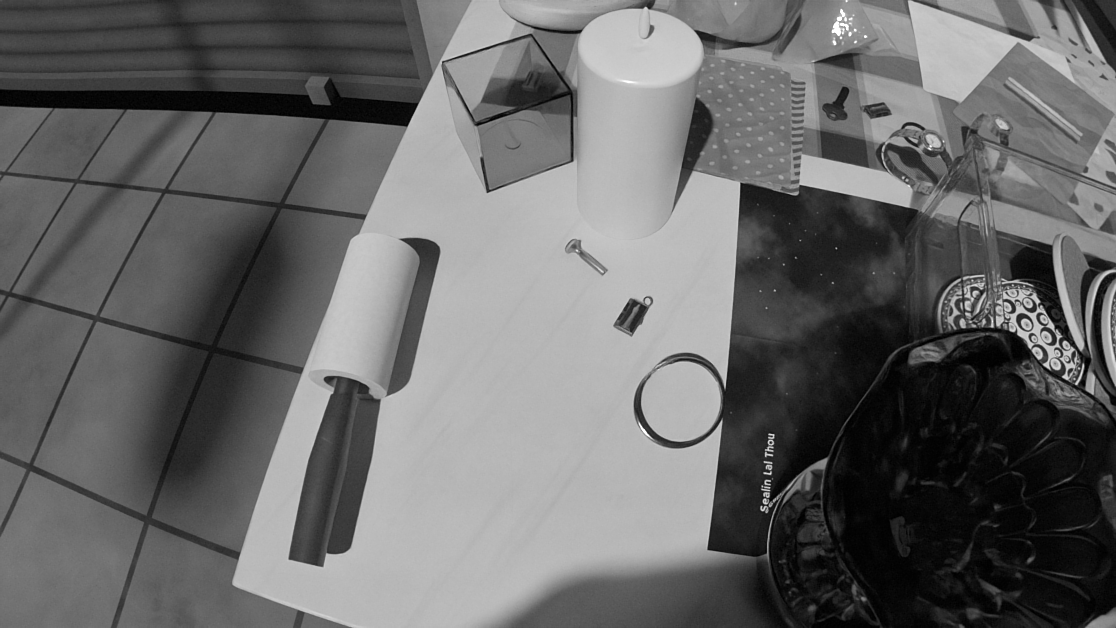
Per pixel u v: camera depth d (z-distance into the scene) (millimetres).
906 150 507
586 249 457
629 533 361
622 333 424
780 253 454
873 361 411
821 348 417
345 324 372
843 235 462
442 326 428
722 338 422
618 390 405
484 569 351
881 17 605
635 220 438
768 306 433
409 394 404
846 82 548
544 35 576
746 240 460
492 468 381
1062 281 359
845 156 501
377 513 367
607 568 351
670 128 361
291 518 364
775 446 384
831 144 507
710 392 403
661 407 399
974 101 538
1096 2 732
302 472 378
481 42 573
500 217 471
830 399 399
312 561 321
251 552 352
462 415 397
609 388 405
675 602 341
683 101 346
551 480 377
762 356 414
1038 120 531
